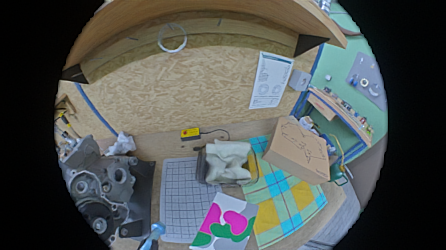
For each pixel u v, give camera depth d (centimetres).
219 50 23.5
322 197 17.7
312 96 103.2
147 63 20.7
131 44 13.8
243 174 24.5
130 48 14.5
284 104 45.5
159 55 20.3
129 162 19.4
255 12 13.3
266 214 19.0
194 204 21.8
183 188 25.1
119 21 6.1
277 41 20.8
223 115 43.4
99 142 32.4
